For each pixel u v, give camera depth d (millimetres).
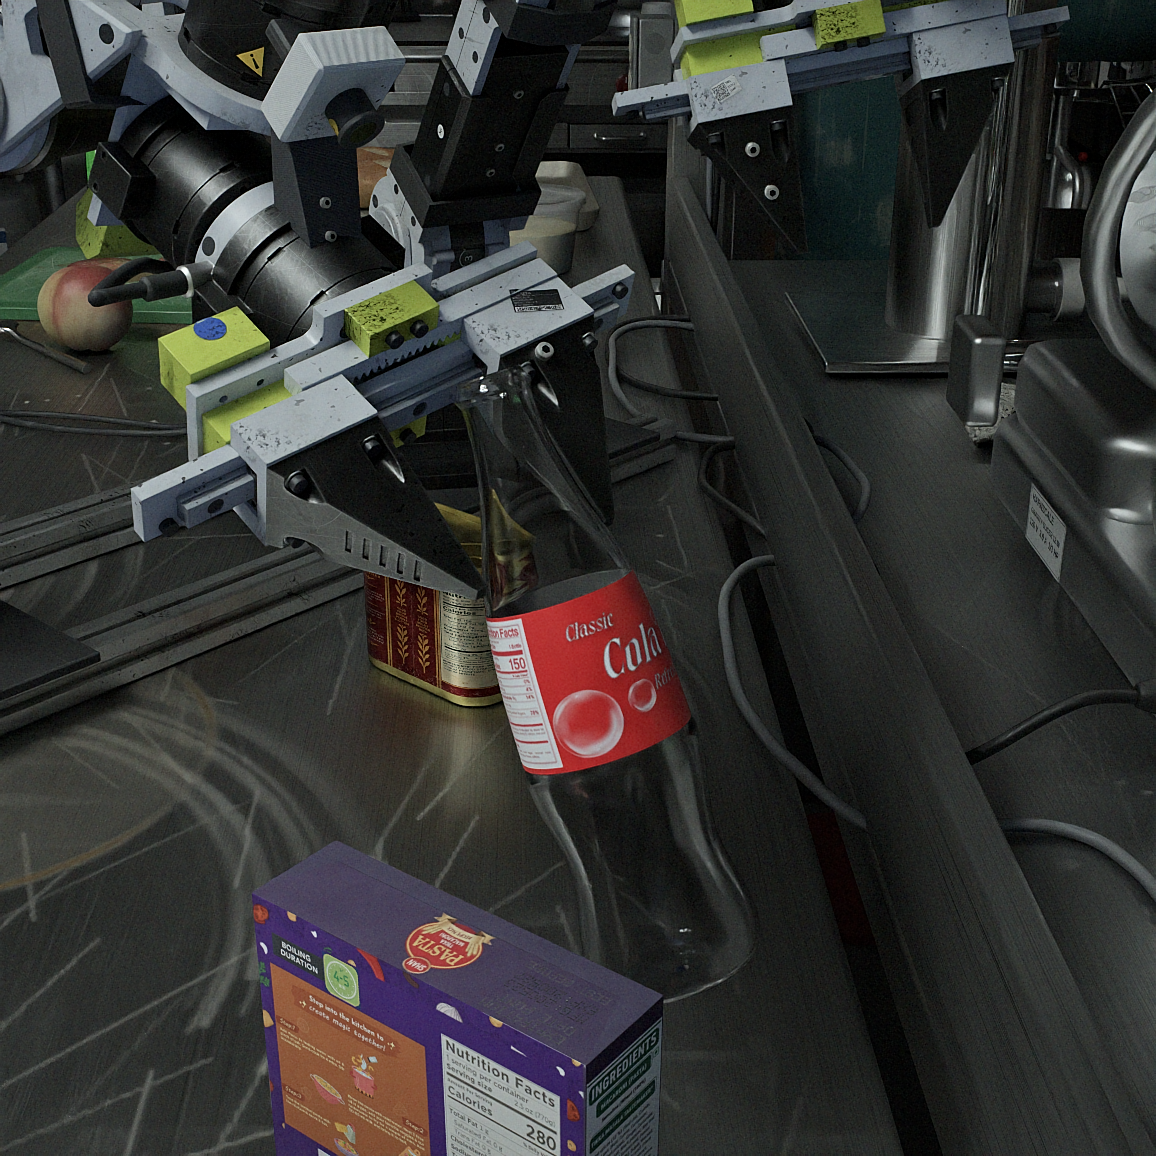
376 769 823
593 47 3412
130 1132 592
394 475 522
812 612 911
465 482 1073
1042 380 1026
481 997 461
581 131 3493
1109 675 919
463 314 557
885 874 729
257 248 556
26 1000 659
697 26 703
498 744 846
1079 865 750
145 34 555
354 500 512
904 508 1145
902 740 694
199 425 527
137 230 610
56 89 572
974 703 889
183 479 508
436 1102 483
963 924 599
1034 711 881
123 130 589
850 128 1914
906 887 689
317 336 538
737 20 704
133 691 895
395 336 534
